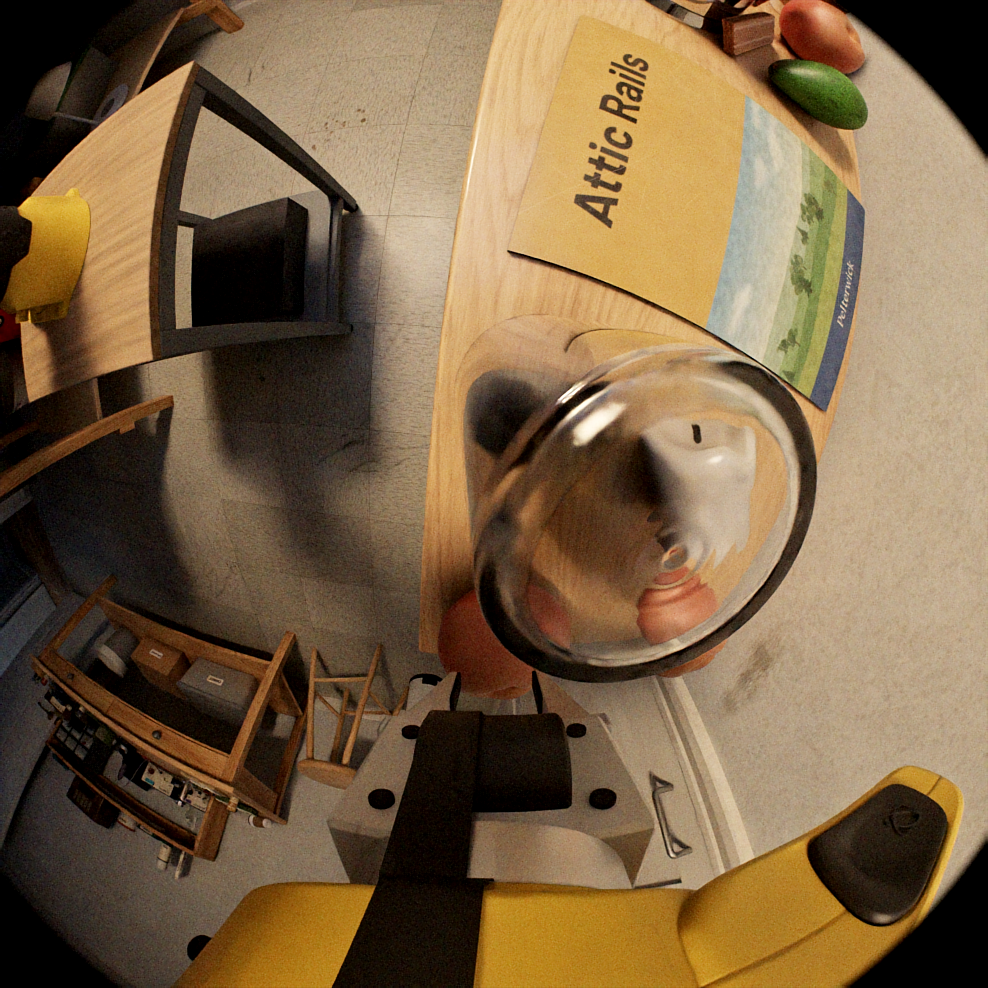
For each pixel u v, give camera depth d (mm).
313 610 1287
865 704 115
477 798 54
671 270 143
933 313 67
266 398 884
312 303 645
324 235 571
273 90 388
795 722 178
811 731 157
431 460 200
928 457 97
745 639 277
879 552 140
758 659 250
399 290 770
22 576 1210
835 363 157
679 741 318
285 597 1256
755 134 85
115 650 1036
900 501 124
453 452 197
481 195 131
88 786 457
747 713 241
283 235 486
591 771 64
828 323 144
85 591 1365
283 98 417
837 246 113
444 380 178
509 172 124
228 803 643
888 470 136
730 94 71
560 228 136
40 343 170
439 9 270
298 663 1480
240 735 859
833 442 195
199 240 454
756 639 262
